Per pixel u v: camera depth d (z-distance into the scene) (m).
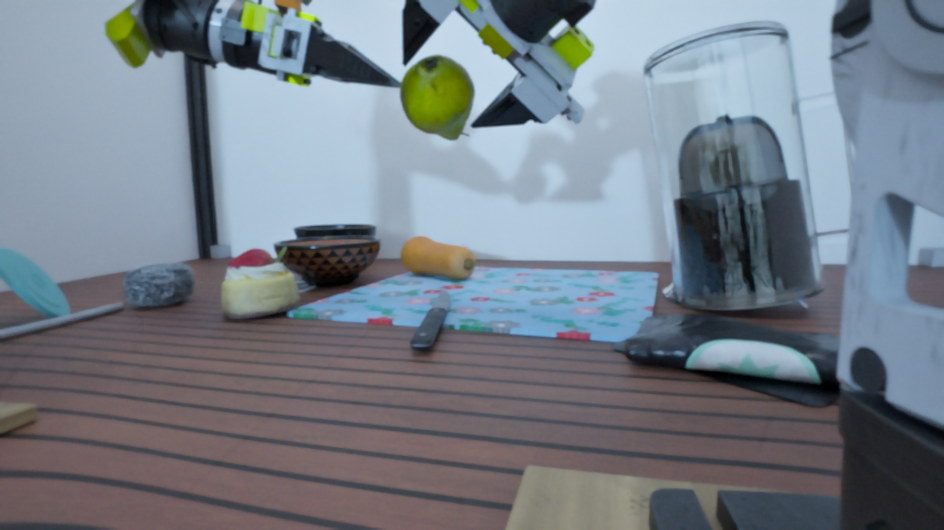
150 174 0.996
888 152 0.084
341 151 1.028
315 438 0.273
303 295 0.670
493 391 0.330
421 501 0.214
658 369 0.364
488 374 0.361
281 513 0.207
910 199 0.080
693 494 0.177
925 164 0.078
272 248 1.102
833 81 0.105
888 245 0.087
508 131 0.934
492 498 0.215
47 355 0.430
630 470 0.234
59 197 0.827
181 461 0.250
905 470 0.081
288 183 1.070
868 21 0.097
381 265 0.937
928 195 0.078
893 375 0.084
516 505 0.191
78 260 0.858
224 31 0.442
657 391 0.324
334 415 0.301
